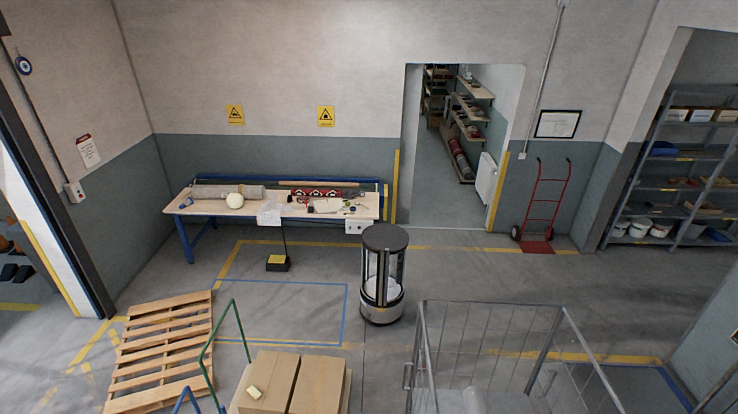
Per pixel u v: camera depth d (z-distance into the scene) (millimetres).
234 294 4022
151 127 4497
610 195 4197
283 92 4177
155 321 3696
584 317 3736
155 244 4660
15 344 3459
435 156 7329
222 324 3663
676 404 2908
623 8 3555
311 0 3670
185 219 5220
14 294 4026
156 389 2950
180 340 3496
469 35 3757
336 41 3859
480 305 3879
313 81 4092
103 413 2784
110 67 3782
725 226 4780
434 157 7286
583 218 4636
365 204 4116
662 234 4584
